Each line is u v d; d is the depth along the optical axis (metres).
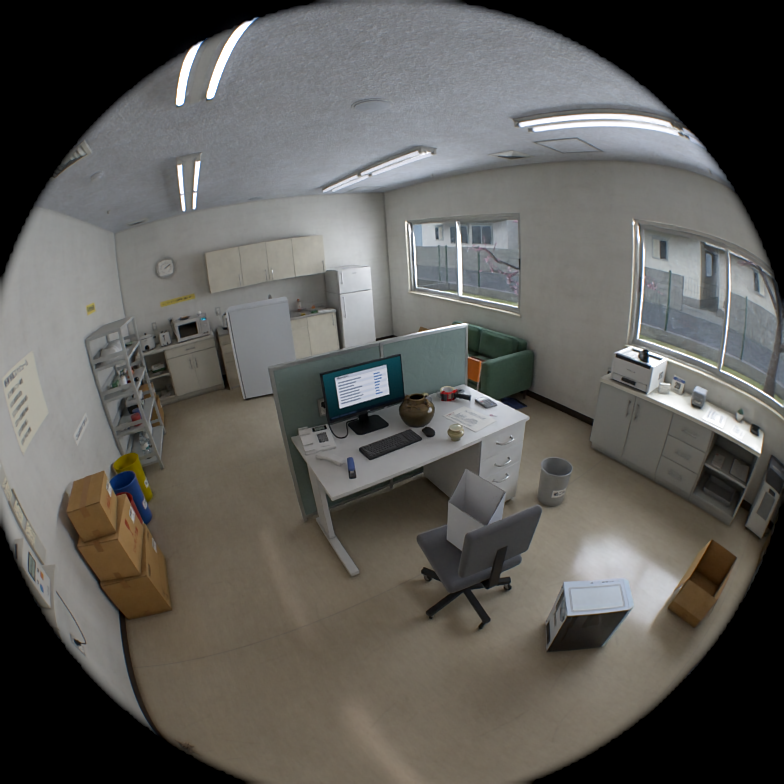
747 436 1.680
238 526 2.548
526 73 1.031
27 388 1.239
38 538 0.939
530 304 3.856
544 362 3.917
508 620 1.718
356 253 5.917
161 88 0.724
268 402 4.604
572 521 2.349
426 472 2.935
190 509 2.715
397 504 2.730
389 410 2.564
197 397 4.950
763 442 1.664
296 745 1.063
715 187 1.415
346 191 5.251
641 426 2.544
